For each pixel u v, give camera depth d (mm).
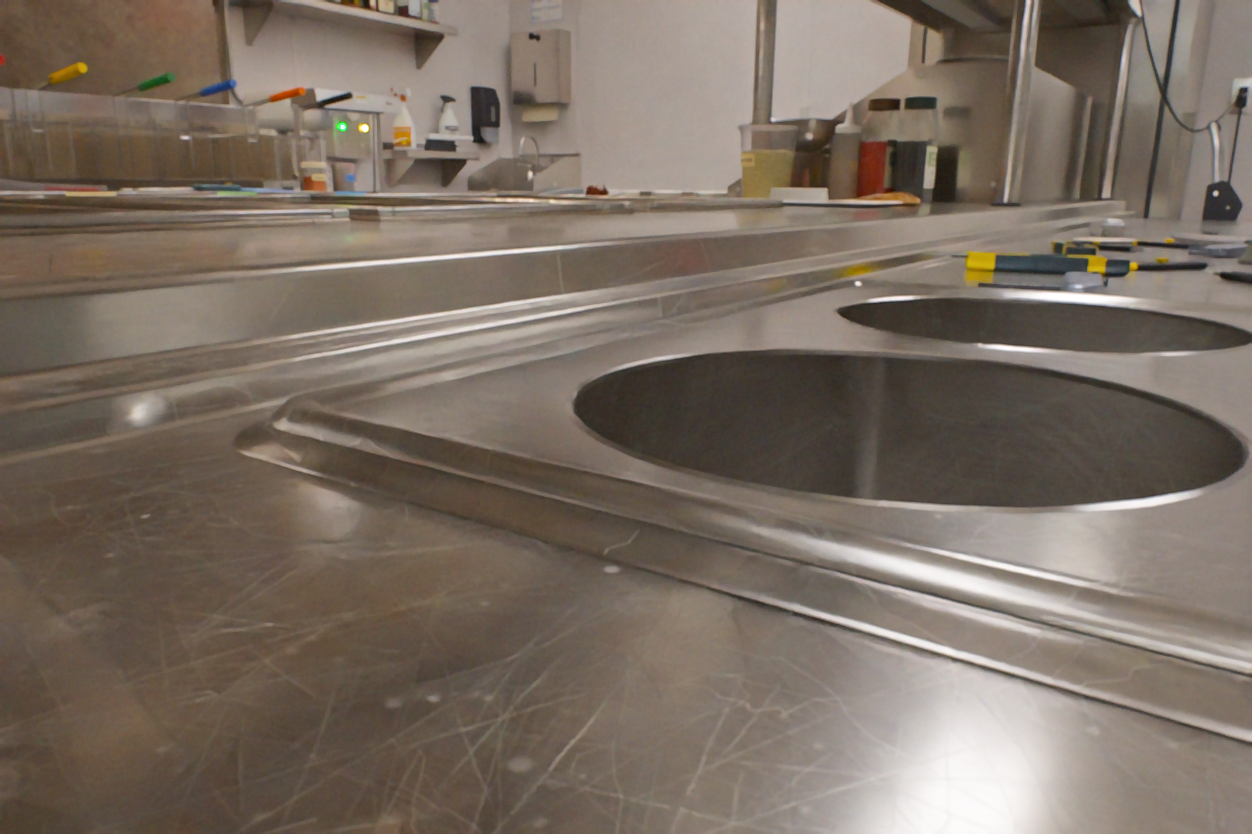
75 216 565
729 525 205
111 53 3127
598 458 255
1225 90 3079
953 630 172
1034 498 666
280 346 370
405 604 186
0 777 131
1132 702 152
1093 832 122
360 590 192
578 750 139
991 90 1883
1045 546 196
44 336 305
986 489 684
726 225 767
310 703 151
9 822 122
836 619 180
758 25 1847
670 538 209
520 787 130
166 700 151
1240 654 152
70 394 287
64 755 136
